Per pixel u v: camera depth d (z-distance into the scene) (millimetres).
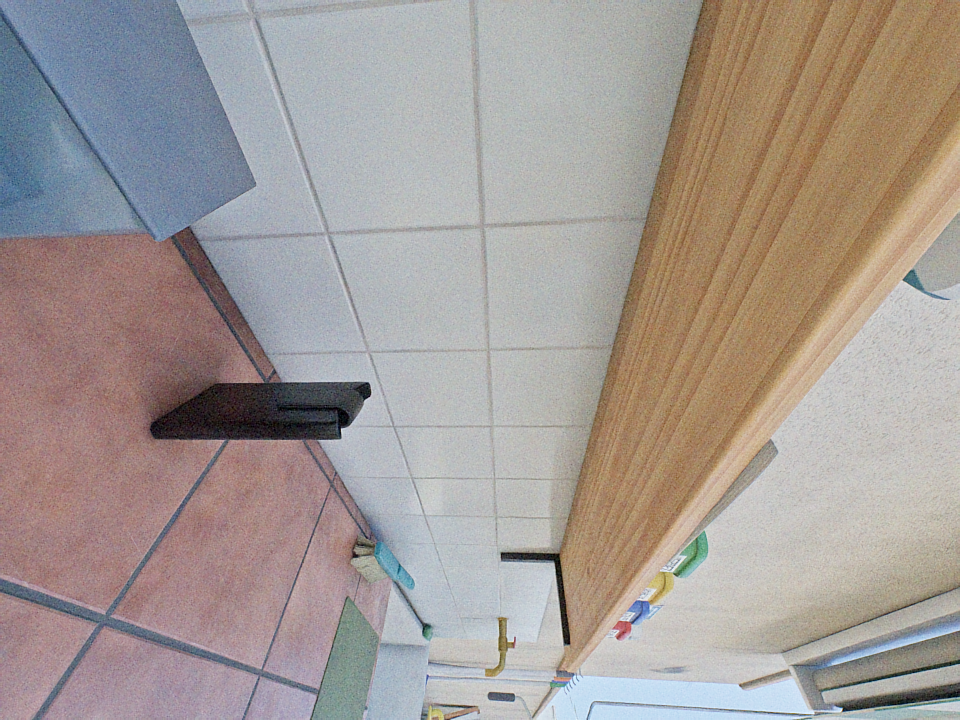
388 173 301
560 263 348
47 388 231
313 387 346
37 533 225
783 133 163
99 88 121
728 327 204
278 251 355
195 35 248
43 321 230
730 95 200
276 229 339
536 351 425
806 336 153
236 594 391
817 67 145
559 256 343
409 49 247
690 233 243
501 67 251
